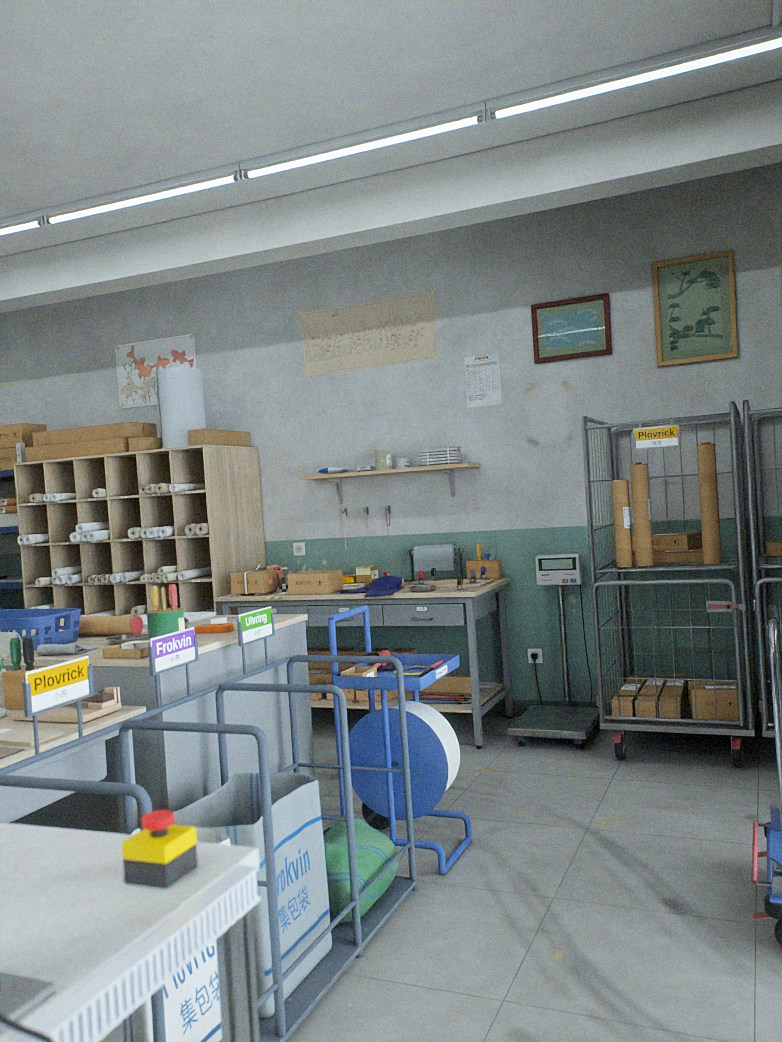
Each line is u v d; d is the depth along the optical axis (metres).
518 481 5.096
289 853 2.422
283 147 4.022
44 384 6.439
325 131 3.880
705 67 3.546
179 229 4.896
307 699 3.388
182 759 2.664
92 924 1.043
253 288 5.719
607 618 4.936
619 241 4.812
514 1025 2.215
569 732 4.416
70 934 1.023
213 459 5.291
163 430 5.494
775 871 2.470
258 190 4.540
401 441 5.369
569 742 4.581
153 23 2.962
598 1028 2.184
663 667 4.832
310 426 5.608
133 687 2.626
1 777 1.894
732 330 4.593
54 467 5.773
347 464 5.519
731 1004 2.252
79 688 2.175
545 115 3.873
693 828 3.369
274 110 3.647
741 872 2.979
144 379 6.091
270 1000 2.251
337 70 3.349
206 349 5.883
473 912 2.808
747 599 4.506
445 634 5.319
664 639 4.822
